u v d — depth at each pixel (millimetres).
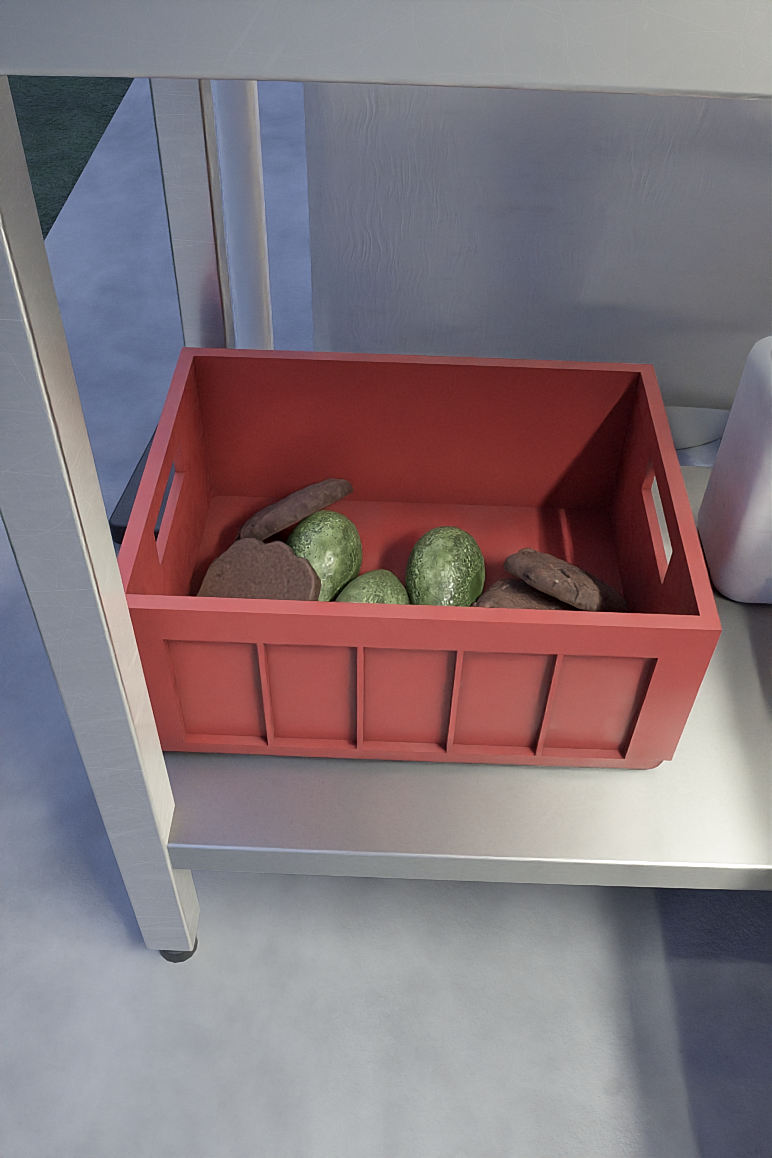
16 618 1149
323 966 881
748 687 848
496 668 710
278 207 1844
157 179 1915
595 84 318
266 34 311
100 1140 780
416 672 716
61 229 1774
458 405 894
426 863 741
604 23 305
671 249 1127
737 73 314
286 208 1842
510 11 304
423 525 955
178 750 780
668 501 761
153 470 761
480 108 1024
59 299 1615
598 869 740
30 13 308
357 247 1136
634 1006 862
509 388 879
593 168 1065
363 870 751
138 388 1454
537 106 1021
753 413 821
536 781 781
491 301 1181
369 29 309
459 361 867
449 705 742
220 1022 846
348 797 767
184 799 763
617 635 670
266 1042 835
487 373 869
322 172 1075
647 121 1027
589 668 707
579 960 889
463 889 934
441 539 840
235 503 970
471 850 739
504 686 724
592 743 770
